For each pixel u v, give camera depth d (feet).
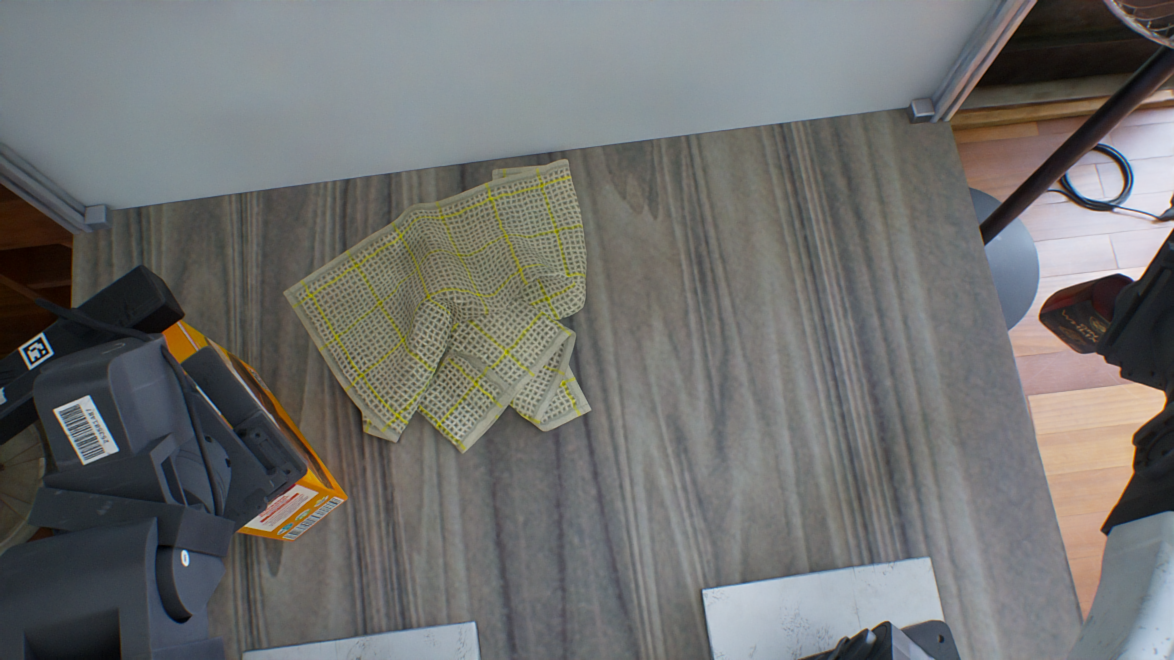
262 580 2.561
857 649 2.042
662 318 2.755
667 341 2.735
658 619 2.517
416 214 2.812
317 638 2.516
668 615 2.519
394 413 2.625
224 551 1.413
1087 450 5.478
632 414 2.676
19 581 1.207
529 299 2.738
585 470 2.633
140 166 2.645
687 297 2.772
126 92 2.288
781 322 2.746
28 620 1.187
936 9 2.418
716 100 2.734
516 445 2.656
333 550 2.581
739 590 2.485
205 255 2.833
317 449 2.661
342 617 2.530
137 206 2.878
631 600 2.532
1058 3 6.339
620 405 2.683
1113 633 1.247
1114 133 6.056
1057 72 6.041
